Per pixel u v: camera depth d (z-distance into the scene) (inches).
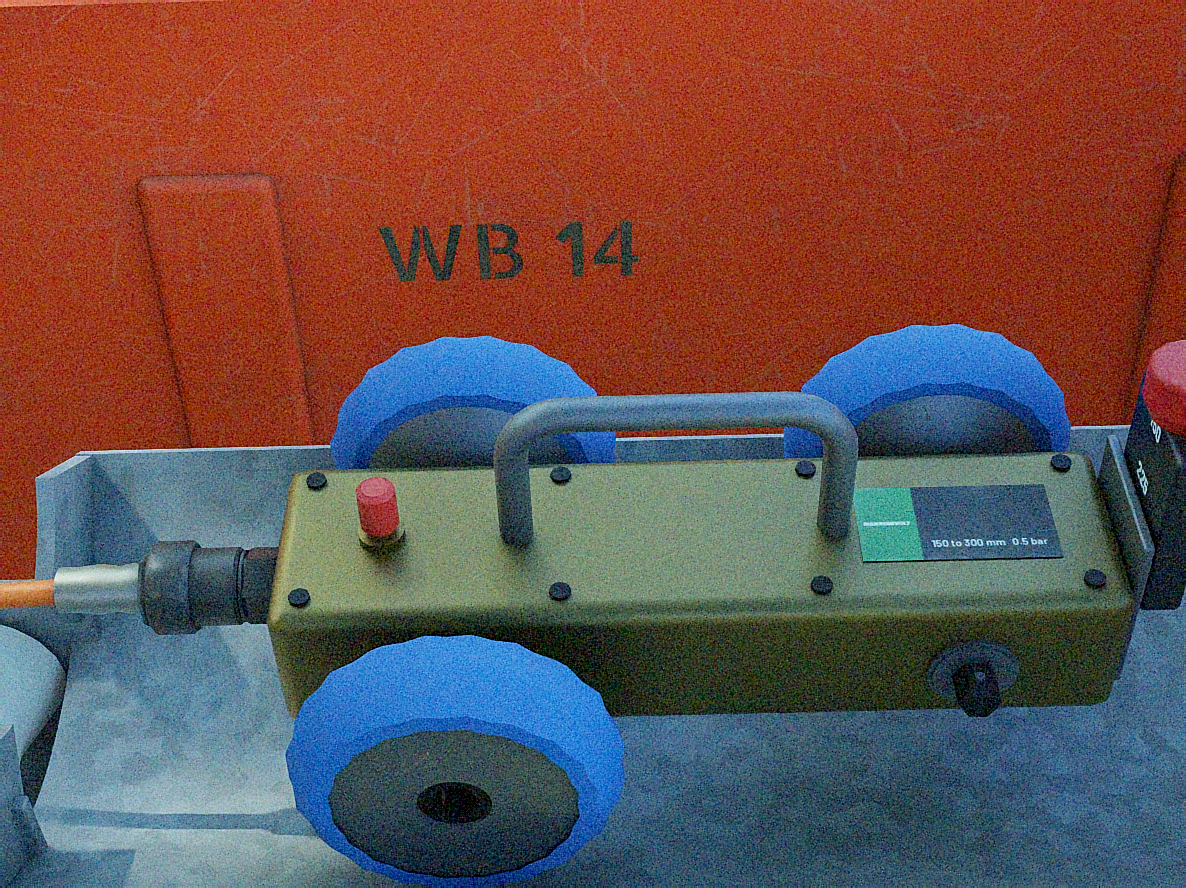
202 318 36.46
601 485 21.34
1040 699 20.91
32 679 24.24
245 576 20.97
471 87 33.53
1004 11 32.65
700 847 21.64
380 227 35.40
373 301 36.52
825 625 19.98
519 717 18.37
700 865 21.17
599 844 21.77
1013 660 20.35
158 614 20.88
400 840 19.79
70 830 22.38
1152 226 35.53
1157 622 24.34
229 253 35.49
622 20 32.71
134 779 23.17
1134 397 38.01
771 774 22.94
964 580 20.07
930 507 20.90
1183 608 24.42
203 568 20.96
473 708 18.26
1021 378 22.09
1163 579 20.21
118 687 24.19
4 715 23.76
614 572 20.29
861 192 35.00
